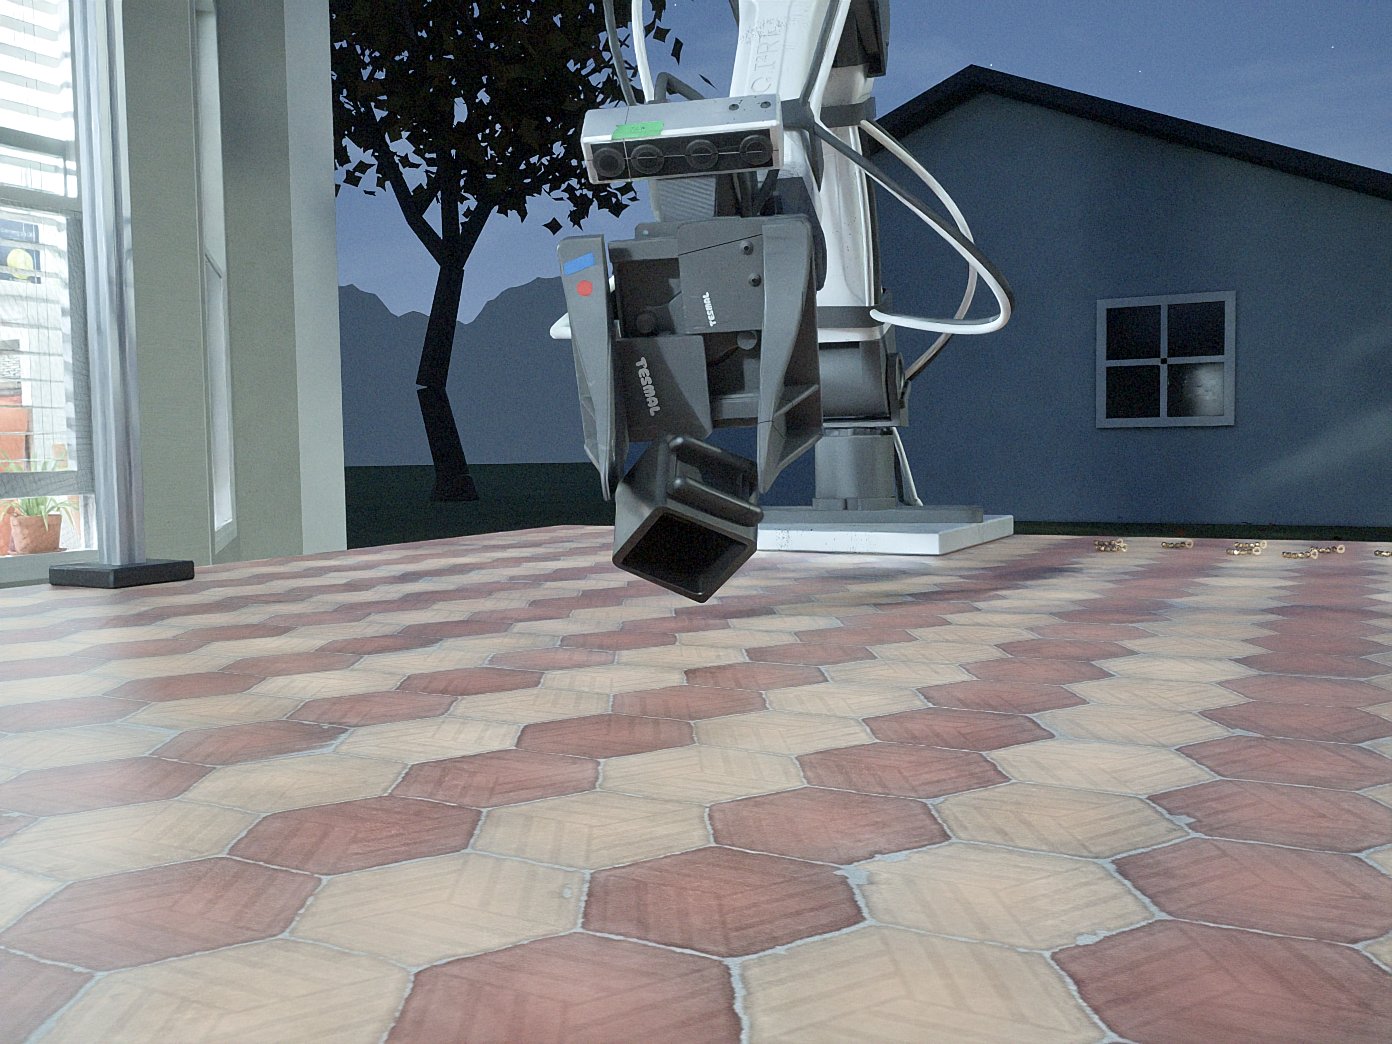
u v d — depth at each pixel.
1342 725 0.341
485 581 0.743
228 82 3.453
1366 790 0.278
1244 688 0.393
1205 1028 0.168
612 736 0.341
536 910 0.214
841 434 0.970
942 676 0.421
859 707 0.374
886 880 0.226
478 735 0.345
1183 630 0.513
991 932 0.201
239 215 3.493
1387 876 0.224
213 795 0.289
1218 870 0.229
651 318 0.579
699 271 0.562
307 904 0.219
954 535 0.885
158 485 2.533
